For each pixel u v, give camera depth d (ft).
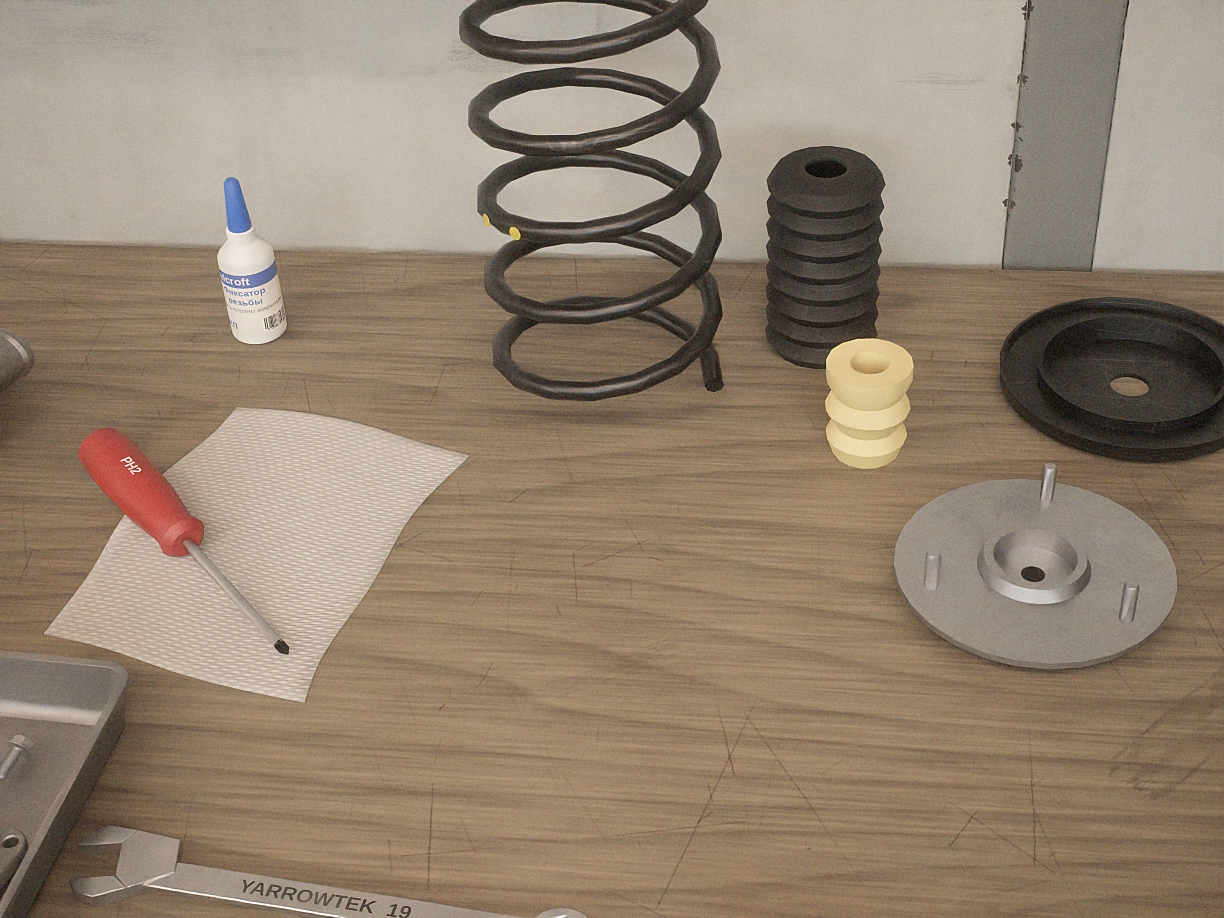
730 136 3.998
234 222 3.801
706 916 2.715
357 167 4.158
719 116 3.971
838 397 3.457
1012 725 2.990
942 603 3.140
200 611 3.288
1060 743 2.955
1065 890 2.725
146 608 3.301
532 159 3.621
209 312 4.069
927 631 3.172
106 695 3.059
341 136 4.113
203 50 4.021
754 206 4.098
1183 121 3.850
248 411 3.763
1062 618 3.098
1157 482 3.463
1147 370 3.730
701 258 3.448
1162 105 3.833
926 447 3.578
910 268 4.089
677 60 3.901
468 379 3.824
